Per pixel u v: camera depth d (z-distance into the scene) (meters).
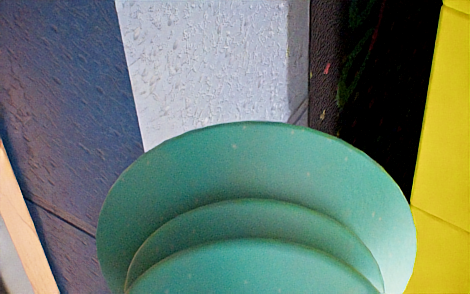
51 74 0.399
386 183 0.095
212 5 0.397
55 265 0.566
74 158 0.445
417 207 0.506
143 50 0.365
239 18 0.423
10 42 0.400
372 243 0.096
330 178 0.092
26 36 0.389
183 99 0.410
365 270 0.091
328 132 0.593
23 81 0.419
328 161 0.092
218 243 0.083
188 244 0.089
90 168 0.443
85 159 0.439
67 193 0.479
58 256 0.552
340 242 0.089
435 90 0.434
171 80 0.394
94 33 0.357
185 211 0.093
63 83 0.399
